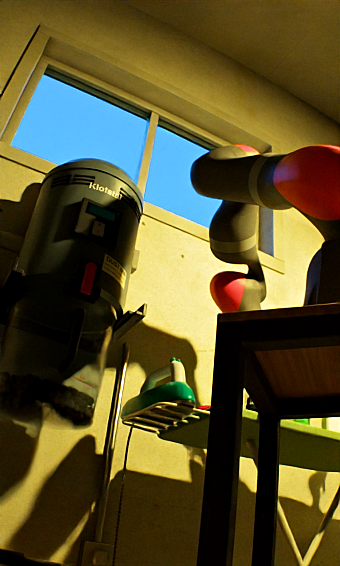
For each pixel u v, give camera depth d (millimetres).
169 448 1528
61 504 1294
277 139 2569
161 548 1370
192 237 1959
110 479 1394
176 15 2522
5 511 1213
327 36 2512
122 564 1295
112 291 1290
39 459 1322
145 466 1464
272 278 2084
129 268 1408
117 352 1587
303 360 824
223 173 1228
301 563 1194
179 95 2302
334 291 755
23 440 1323
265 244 2227
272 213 2262
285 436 1251
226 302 1503
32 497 1265
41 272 1230
